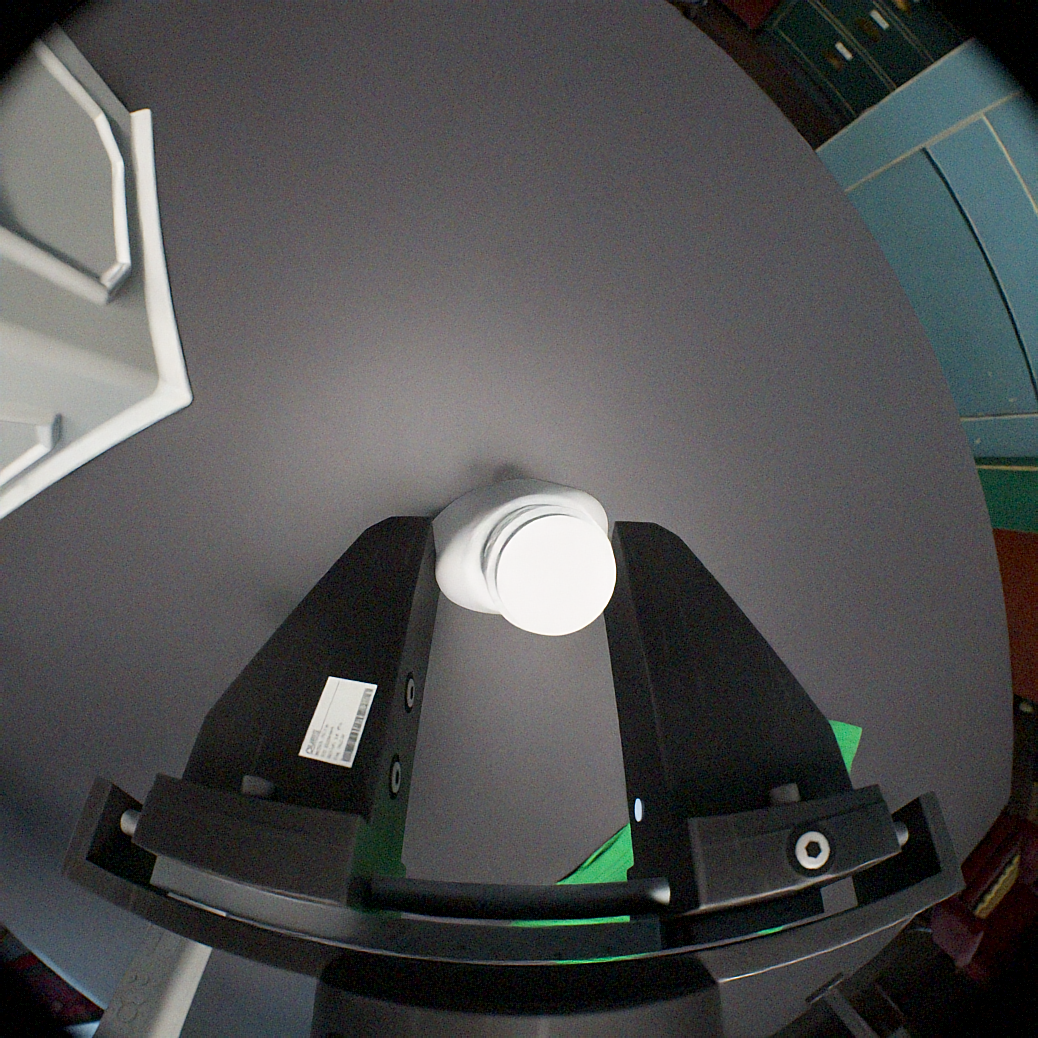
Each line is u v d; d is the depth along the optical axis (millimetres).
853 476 247
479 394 212
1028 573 501
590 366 218
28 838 186
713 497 233
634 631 90
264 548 203
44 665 186
